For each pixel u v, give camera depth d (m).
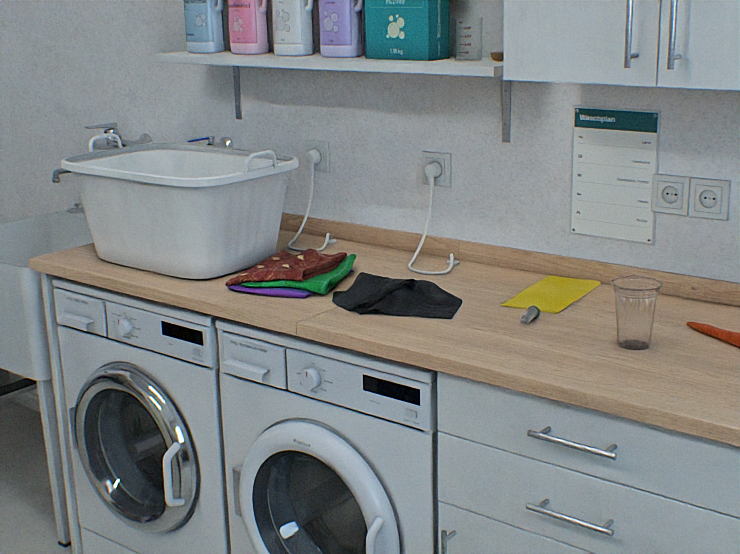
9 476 3.552
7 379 4.187
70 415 2.823
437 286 2.318
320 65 2.536
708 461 1.713
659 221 2.320
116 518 2.852
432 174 2.627
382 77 2.703
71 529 3.001
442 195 2.670
